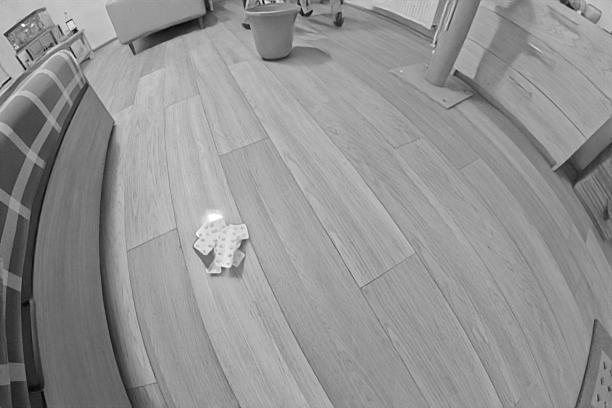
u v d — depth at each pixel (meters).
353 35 1.331
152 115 0.825
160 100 0.886
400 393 0.369
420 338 0.433
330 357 0.418
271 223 0.576
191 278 0.494
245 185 0.635
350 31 1.383
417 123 0.808
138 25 1.120
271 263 0.524
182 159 0.686
